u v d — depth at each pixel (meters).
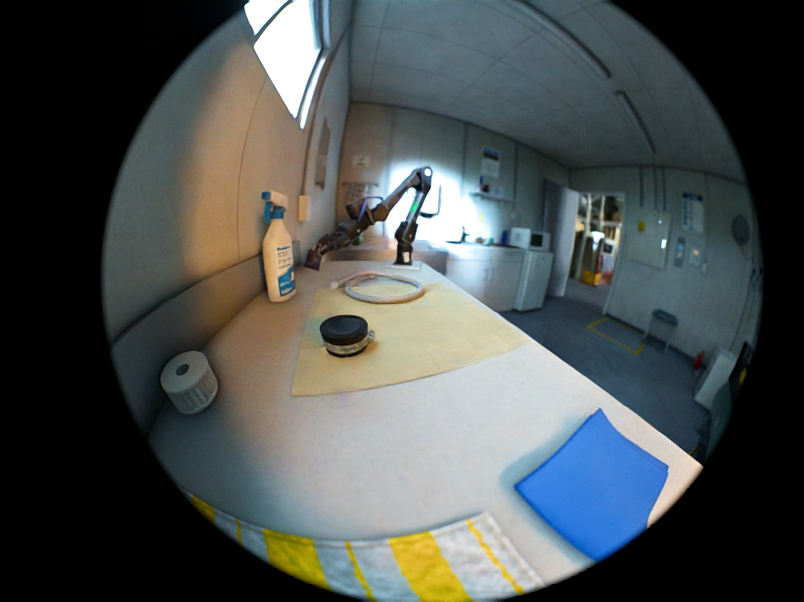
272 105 0.288
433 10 0.394
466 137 2.077
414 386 0.210
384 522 0.059
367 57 0.853
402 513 0.069
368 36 0.607
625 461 0.066
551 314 2.458
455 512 0.072
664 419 0.469
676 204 1.102
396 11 0.390
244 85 0.138
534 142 2.221
